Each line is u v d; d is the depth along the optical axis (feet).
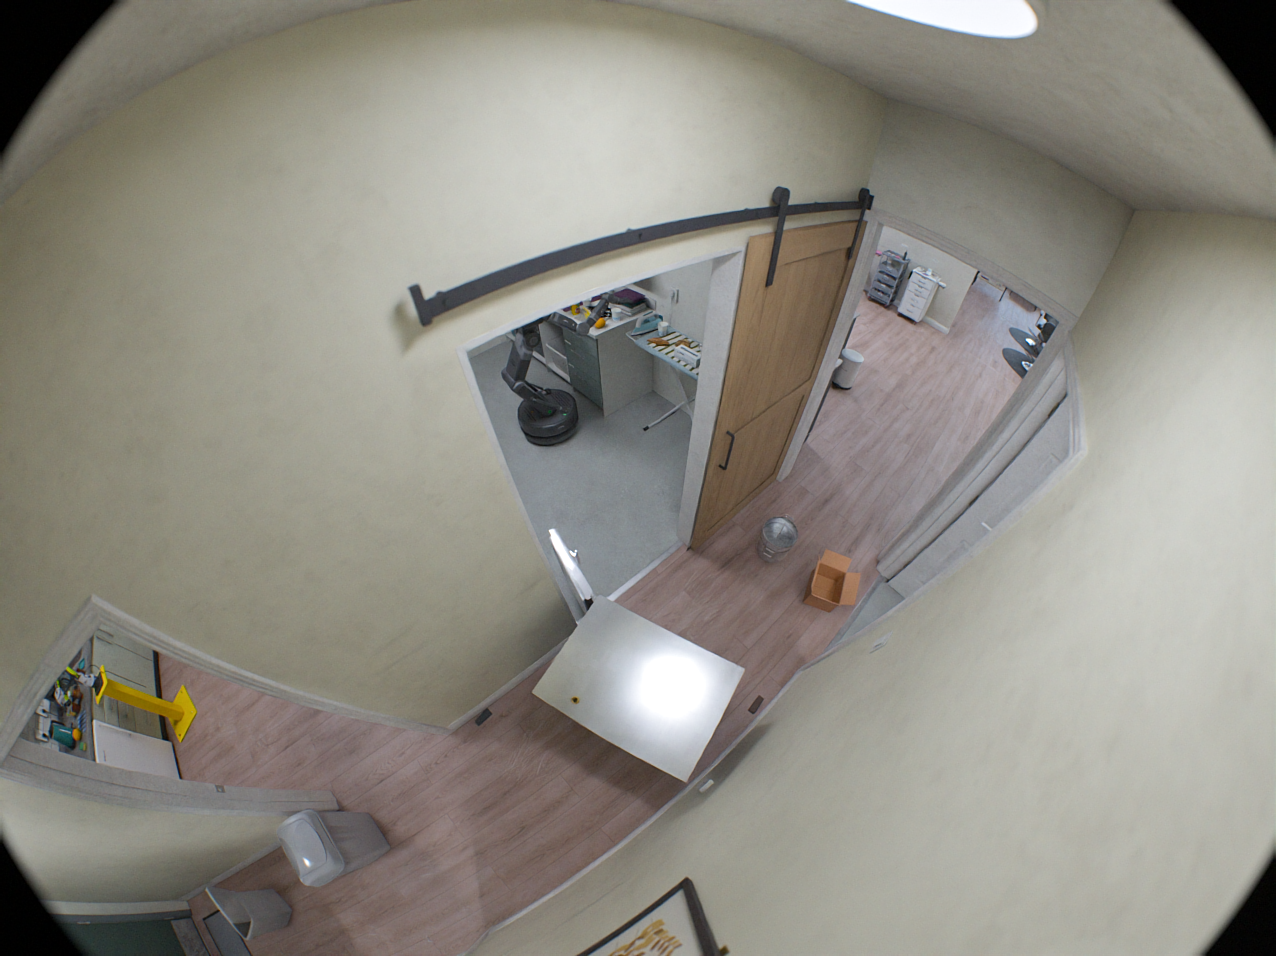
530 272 2.313
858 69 2.147
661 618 8.198
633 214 2.651
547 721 6.859
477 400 2.869
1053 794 0.618
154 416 1.111
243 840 3.308
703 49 1.782
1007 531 2.606
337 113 0.982
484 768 6.204
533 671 7.389
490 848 5.248
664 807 5.763
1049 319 16.442
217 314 1.174
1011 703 1.200
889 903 0.813
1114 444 1.421
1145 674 0.550
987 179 3.063
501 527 4.056
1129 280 1.695
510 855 5.205
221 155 0.713
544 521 9.606
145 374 0.974
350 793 5.458
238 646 2.227
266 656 2.524
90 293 0.520
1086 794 0.494
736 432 6.422
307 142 0.987
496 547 4.204
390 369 2.193
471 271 2.159
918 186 3.903
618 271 2.967
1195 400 0.690
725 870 2.110
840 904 1.005
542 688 5.044
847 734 2.735
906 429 11.877
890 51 1.345
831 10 0.975
